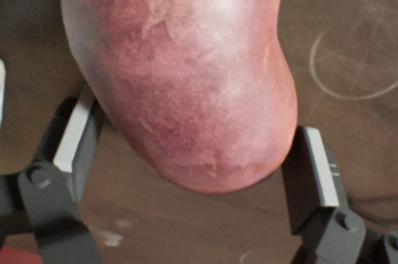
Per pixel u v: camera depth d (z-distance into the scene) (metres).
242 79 0.085
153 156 0.101
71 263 0.068
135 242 0.329
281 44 0.159
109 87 0.086
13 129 0.218
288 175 0.131
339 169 0.224
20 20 0.157
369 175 0.227
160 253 0.344
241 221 0.283
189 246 0.326
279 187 0.243
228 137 0.093
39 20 0.157
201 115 0.087
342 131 0.198
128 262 0.371
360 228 0.098
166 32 0.073
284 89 0.100
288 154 0.135
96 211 0.289
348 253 0.091
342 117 0.190
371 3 0.139
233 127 0.091
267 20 0.083
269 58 0.090
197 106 0.085
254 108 0.092
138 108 0.087
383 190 0.239
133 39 0.074
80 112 0.106
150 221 0.294
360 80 0.170
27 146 0.231
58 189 0.085
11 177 0.089
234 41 0.078
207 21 0.073
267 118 0.096
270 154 0.106
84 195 0.272
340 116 0.189
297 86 0.176
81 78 0.183
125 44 0.075
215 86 0.083
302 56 0.163
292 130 0.113
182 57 0.076
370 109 0.183
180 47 0.075
